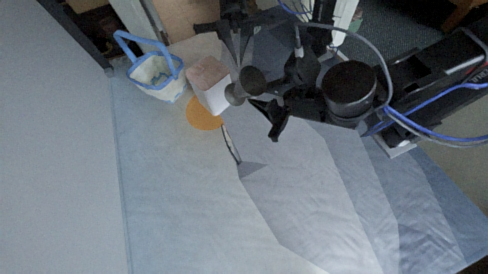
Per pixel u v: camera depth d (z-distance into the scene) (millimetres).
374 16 1927
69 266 382
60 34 656
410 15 1878
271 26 899
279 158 618
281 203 558
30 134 413
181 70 698
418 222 501
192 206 581
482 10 1805
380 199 534
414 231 494
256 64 804
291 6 1583
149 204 598
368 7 1996
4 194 327
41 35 566
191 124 710
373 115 647
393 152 575
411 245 482
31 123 425
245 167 617
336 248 496
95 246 456
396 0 1996
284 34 866
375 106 267
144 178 637
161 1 2473
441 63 261
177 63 732
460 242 474
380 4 1996
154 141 695
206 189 600
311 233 517
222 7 403
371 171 569
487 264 1013
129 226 575
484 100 875
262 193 576
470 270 1011
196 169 632
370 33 1831
